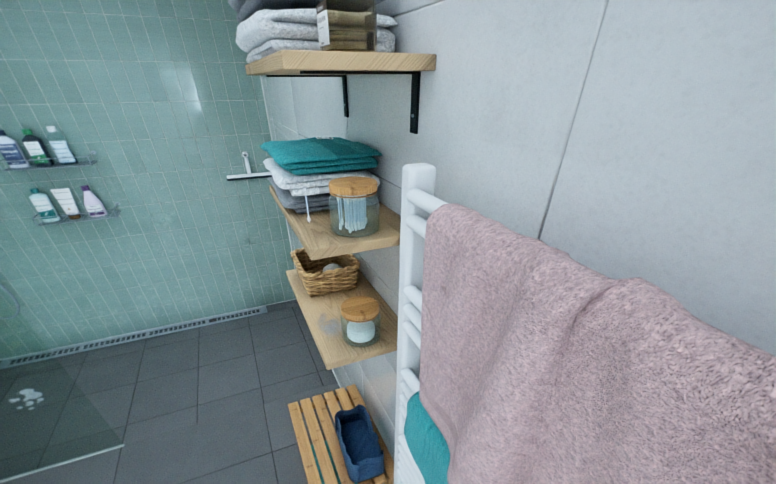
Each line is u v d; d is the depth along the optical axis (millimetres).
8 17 1419
